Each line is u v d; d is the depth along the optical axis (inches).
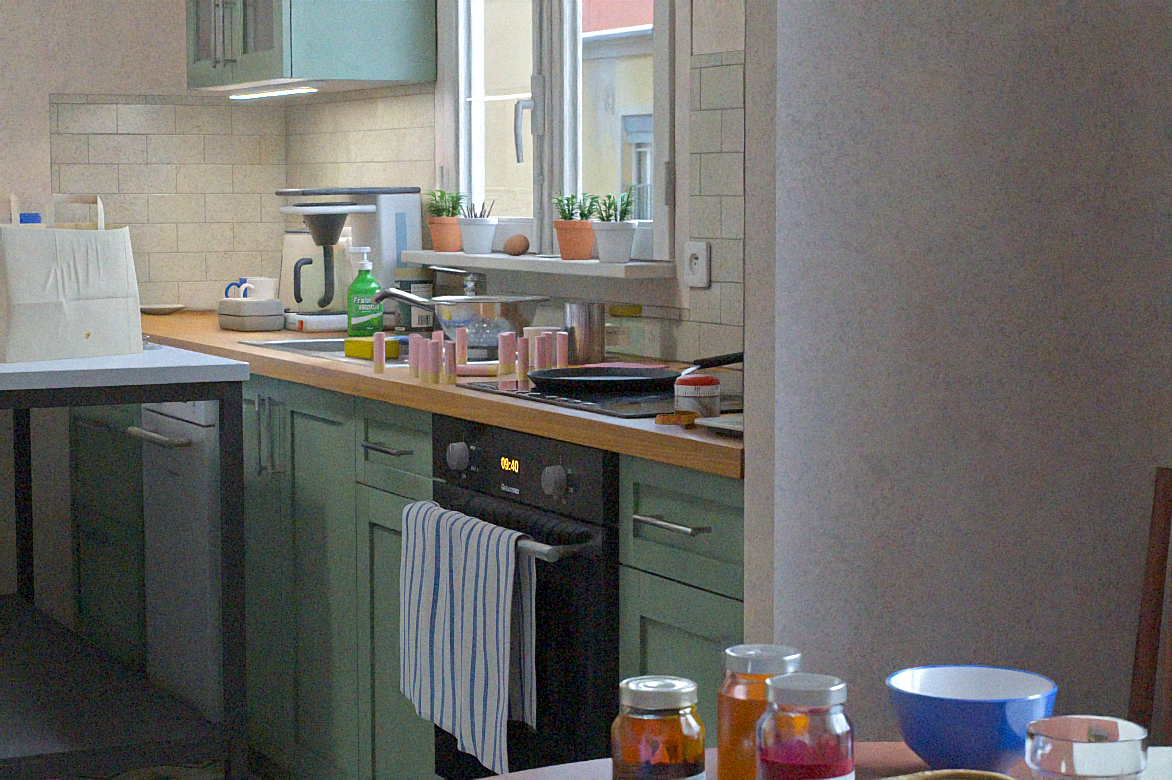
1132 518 119.26
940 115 112.04
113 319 172.83
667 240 167.58
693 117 163.96
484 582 133.66
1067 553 117.56
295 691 175.15
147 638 212.73
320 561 169.56
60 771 162.08
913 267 112.02
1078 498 117.60
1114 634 119.33
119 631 219.43
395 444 155.64
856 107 109.87
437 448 146.03
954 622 114.75
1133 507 119.24
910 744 72.44
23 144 228.25
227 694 167.47
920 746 71.93
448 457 142.33
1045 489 116.62
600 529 126.32
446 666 139.70
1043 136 114.87
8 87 227.17
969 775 62.57
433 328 201.57
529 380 148.81
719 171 161.02
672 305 167.92
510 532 131.30
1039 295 115.52
